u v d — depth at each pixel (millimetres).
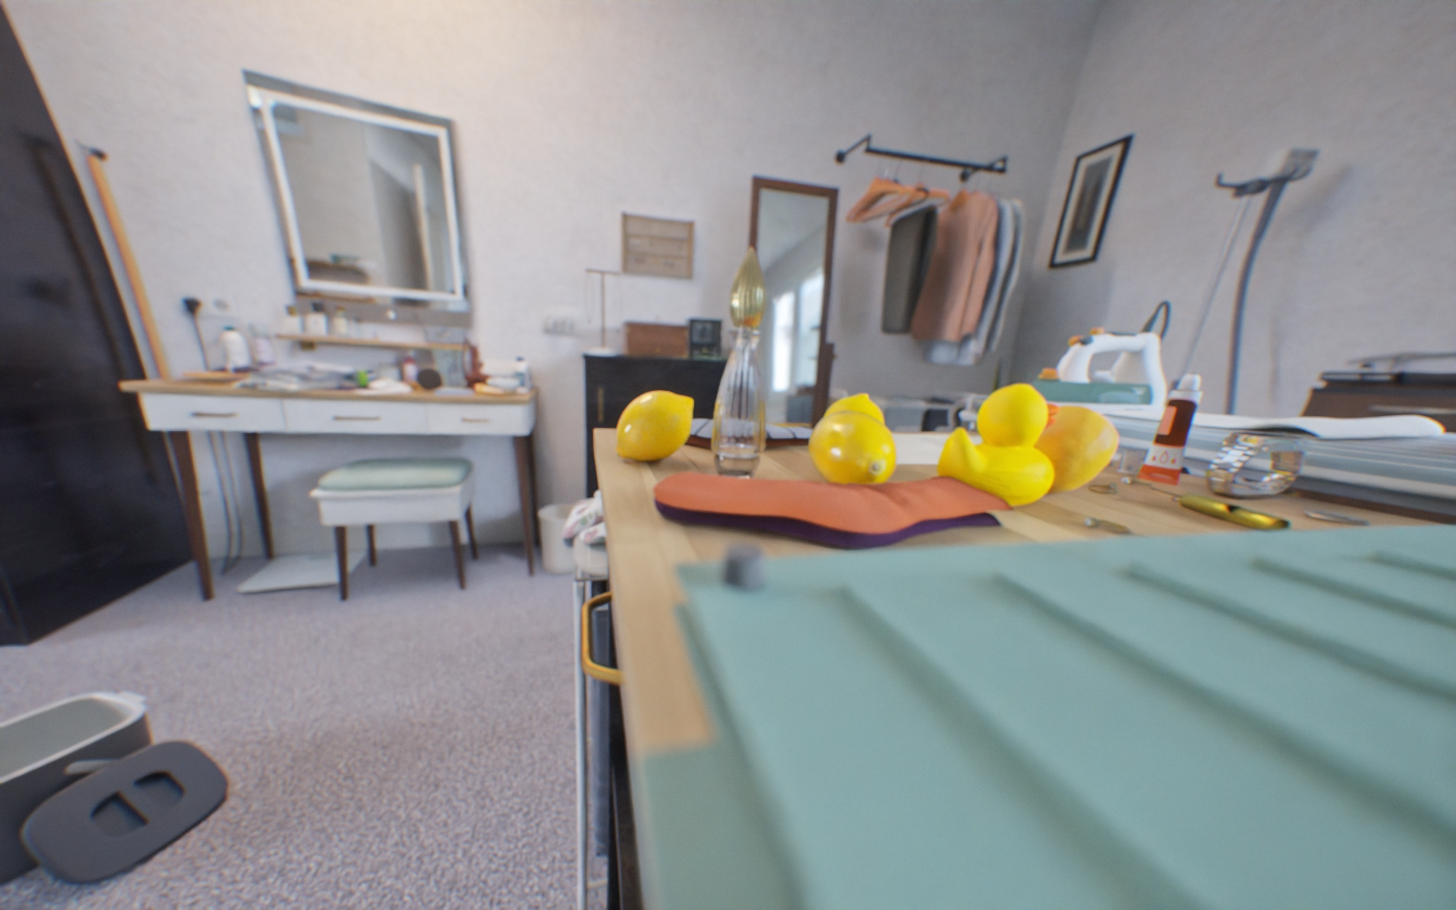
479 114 1948
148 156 1775
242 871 947
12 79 1625
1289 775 101
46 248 1637
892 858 77
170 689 1380
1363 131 1720
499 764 1165
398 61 1855
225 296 1898
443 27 1863
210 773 1071
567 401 2309
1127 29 2350
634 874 556
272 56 1781
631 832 601
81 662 1486
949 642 135
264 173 1845
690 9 2036
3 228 1548
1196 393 456
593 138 2061
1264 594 180
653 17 2011
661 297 2293
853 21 2201
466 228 2031
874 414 463
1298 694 126
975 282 2180
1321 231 1776
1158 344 916
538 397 2272
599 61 2001
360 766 1150
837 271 2475
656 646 178
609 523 296
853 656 126
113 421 1781
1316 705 123
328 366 1765
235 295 1912
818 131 2279
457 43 1882
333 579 1922
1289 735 109
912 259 2175
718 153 2195
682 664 169
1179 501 403
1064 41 2465
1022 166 2579
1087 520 341
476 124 1953
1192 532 343
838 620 143
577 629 715
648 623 193
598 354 1876
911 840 80
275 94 1774
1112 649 138
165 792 1034
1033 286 2743
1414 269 1619
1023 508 375
